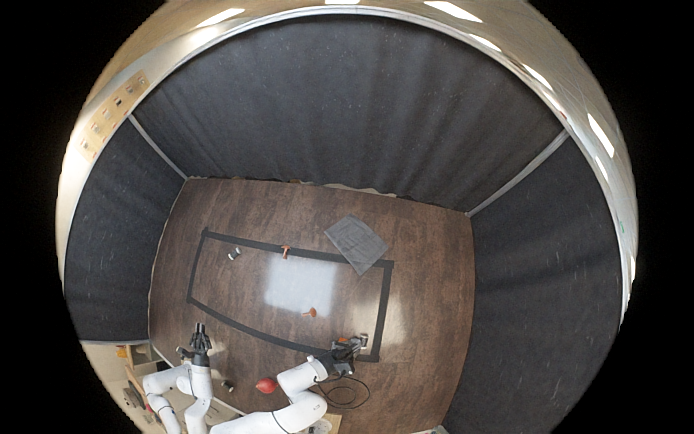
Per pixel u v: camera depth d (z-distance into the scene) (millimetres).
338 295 584
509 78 136
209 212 686
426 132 403
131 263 355
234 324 505
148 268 493
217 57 176
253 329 508
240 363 438
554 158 201
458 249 665
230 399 337
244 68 236
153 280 502
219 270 585
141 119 230
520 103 175
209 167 678
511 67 100
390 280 610
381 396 418
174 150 515
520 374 164
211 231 648
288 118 422
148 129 313
